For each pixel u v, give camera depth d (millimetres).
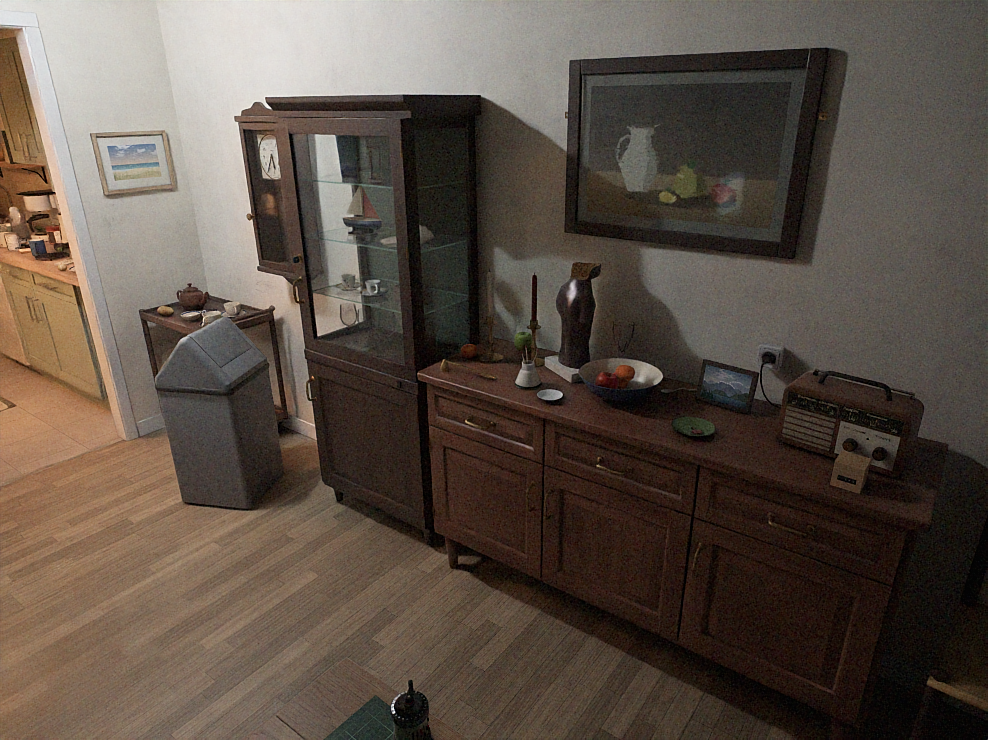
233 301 3774
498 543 2418
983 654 1698
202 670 2239
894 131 1713
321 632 2395
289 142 2509
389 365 2570
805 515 1687
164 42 3458
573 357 2289
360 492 2962
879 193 1775
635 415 2029
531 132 2342
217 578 2673
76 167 3265
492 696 2131
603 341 2435
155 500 3203
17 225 4790
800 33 1768
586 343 2286
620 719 2048
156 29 3422
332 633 2390
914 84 1658
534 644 2333
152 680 2202
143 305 3679
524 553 2357
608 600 2177
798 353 2032
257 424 3114
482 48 2353
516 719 2051
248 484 3071
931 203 1714
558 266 2449
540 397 2125
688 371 2270
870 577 1631
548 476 2162
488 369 2388
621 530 2053
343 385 2800
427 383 2369
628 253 2265
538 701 2112
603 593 2180
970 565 1930
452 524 2537
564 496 2158
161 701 2124
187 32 3318
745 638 1906
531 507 2239
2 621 2460
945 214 1703
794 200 1882
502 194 2497
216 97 3343
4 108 4112
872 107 1724
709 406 2084
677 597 2004
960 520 1909
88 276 3407
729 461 1767
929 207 1719
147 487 3313
